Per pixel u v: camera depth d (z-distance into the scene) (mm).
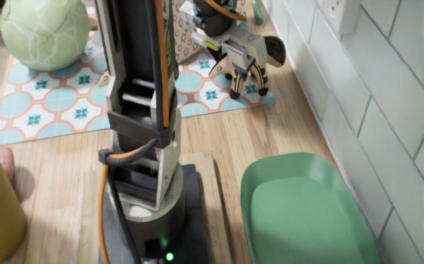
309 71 695
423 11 390
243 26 861
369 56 495
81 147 632
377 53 477
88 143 637
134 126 395
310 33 676
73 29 688
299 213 546
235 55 602
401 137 446
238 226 539
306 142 641
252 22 876
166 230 460
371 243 495
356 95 538
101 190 410
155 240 490
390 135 467
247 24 871
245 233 497
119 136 421
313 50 669
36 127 657
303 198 562
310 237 523
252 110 690
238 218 547
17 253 514
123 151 437
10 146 633
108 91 391
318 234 526
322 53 634
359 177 553
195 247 484
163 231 458
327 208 552
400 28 428
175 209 456
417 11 398
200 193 554
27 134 646
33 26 655
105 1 354
